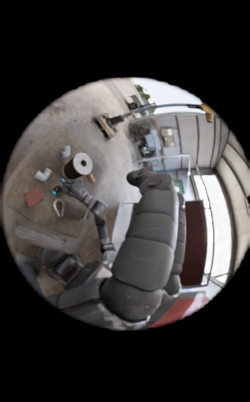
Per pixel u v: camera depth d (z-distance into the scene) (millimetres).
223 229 2338
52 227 347
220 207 2827
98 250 1410
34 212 259
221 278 1207
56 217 377
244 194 1373
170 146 3643
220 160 2919
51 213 350
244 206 1384
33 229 230
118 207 2108
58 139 330
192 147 3276
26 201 208
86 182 585
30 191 227
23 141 265
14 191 150
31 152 201
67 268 542
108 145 1763
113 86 1533
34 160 230
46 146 273
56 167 366
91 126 1213
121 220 2205
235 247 1489
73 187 331
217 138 1954
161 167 5290
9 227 113
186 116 1906
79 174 403
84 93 661
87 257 1163
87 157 413
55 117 510
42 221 297
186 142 3183
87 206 387
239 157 1203
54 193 363
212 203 3154
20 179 176
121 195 2257
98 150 1483
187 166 4550
